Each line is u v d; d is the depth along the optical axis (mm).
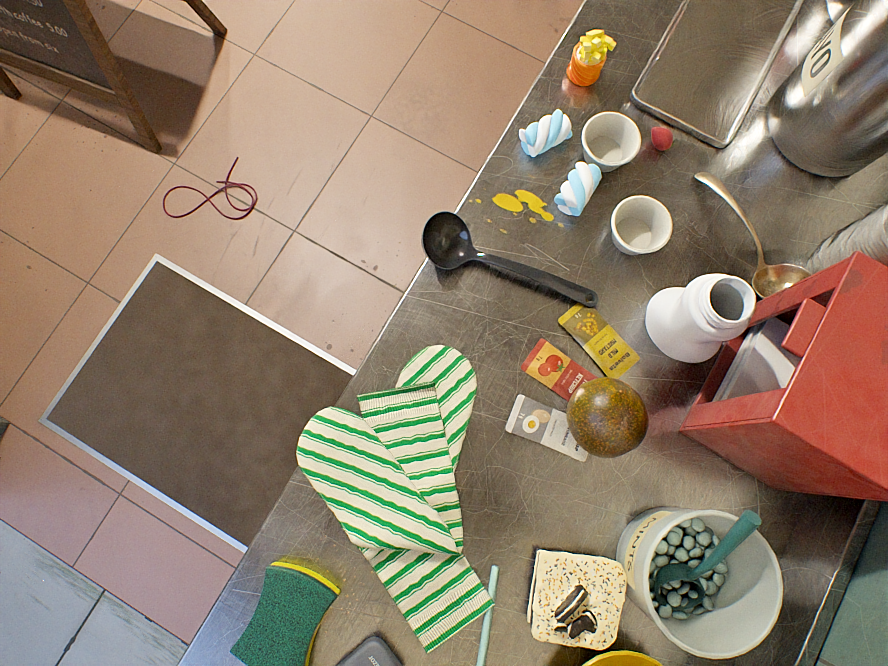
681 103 650
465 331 600
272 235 1569
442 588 548
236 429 1462
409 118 1641
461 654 540
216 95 1651
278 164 1610
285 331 1515
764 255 619
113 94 1430
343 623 544
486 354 596
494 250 618
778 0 678
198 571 1399
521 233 622
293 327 1519
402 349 596
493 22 1704
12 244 1559
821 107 564
